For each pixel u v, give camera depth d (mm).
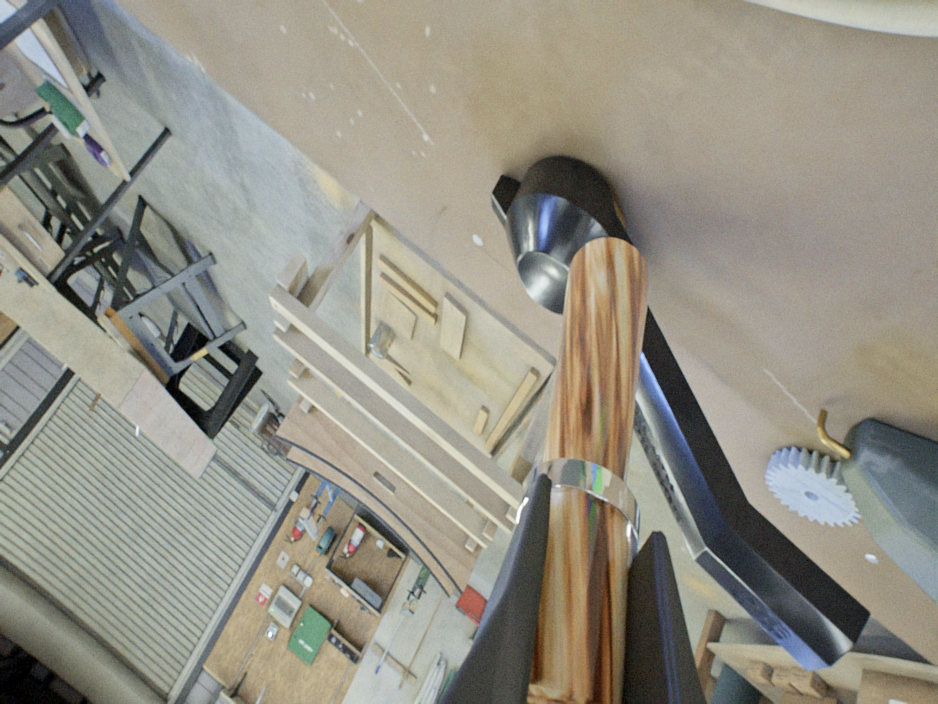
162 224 4259
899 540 293
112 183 4299
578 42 258
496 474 1603
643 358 281
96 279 8458
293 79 409
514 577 111
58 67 2292
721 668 3693
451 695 94
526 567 114
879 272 249
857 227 240
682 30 228
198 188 3282
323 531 7982
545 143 311
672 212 293
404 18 309
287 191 2625
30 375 7964
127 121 3214
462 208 396
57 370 8037
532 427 1739
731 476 257
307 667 7509
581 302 190
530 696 120
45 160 4342
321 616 7558
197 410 5399
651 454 285
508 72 293
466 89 318
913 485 288
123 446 7812
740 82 228
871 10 172
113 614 7283
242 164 2710
